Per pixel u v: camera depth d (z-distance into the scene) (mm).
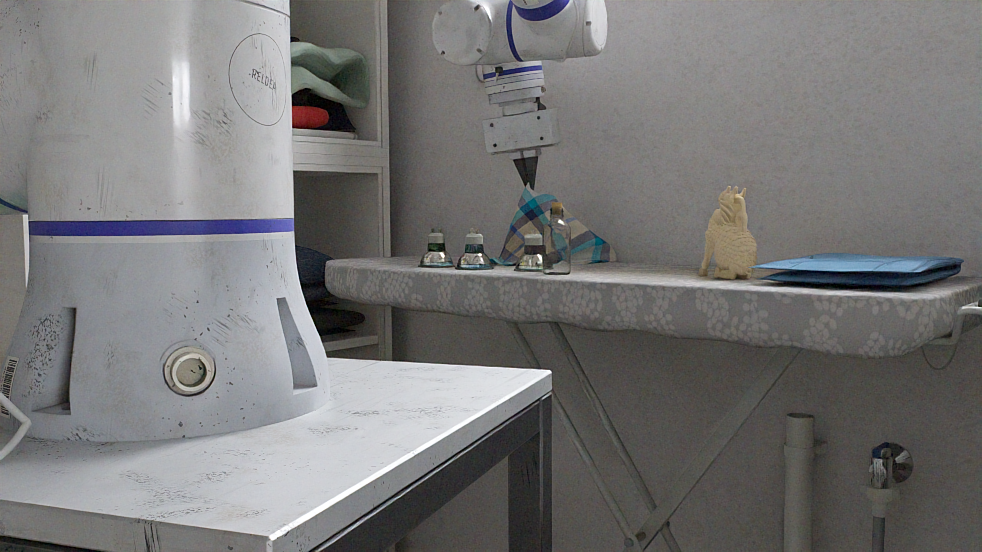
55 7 503
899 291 1003
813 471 1409
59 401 521
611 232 1622
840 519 1386
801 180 1395
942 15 1253
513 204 1763
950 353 1272
